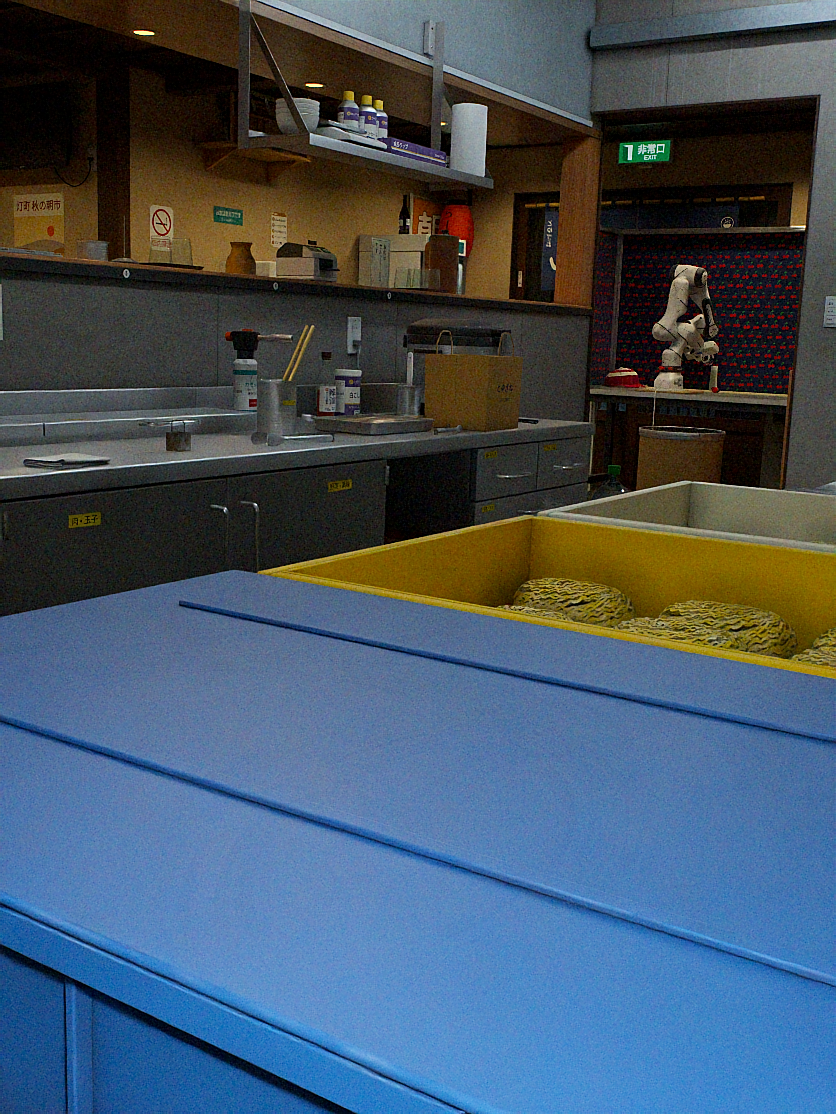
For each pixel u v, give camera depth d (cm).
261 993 29.2
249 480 262.9
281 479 272.0
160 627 64.4
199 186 685.3
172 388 332.1
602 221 818.8
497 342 394.6
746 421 792.2
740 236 729.6
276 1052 28.5
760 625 94.7
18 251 286.1
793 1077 26.7
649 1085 26.2
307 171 762.0
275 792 41.2
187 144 673.5
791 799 43.1
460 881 35.7
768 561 100.3
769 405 650.3
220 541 257.6
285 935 32.1
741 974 31.0
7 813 39.4
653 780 44.5
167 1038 33.1
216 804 40.8
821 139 471.7
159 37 374.4
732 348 741.1
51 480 216.8
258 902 33.9
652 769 45.7
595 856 37.7
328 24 368.5
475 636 65.0
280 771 44.0
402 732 48.8
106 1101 34.9
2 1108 37.9
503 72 459.4
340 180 790.8
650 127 780.2
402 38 403.4
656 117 745.1
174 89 651.1
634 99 511.0
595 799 42.4
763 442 754.4
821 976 30.6
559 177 841.4
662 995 29.8
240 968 30.3
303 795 41.8
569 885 35.0
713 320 703.7
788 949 31.7
